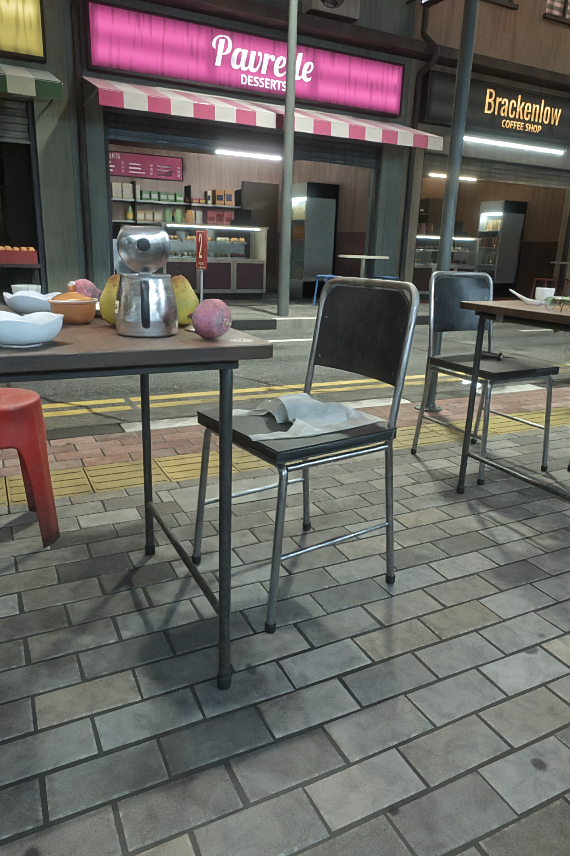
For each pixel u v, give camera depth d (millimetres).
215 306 1036
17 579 1653
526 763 1110
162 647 1394
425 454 2802
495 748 1142
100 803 1004
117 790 1027
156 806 1000
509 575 1762
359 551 1874
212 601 1274
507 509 2223
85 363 909
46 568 1713
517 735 1175
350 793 1037
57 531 1882
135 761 1085
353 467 2600
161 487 2313
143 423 1687
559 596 1664
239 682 1290
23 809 987
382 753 1123
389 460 1572
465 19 3021
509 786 1061
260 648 1402
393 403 1540
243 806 1008
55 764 1074
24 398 1790
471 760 1113
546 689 1303
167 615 1516
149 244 990
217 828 965
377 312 1631
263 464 2595
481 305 2064
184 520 2043
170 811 992
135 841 941
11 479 2338
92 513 2078
